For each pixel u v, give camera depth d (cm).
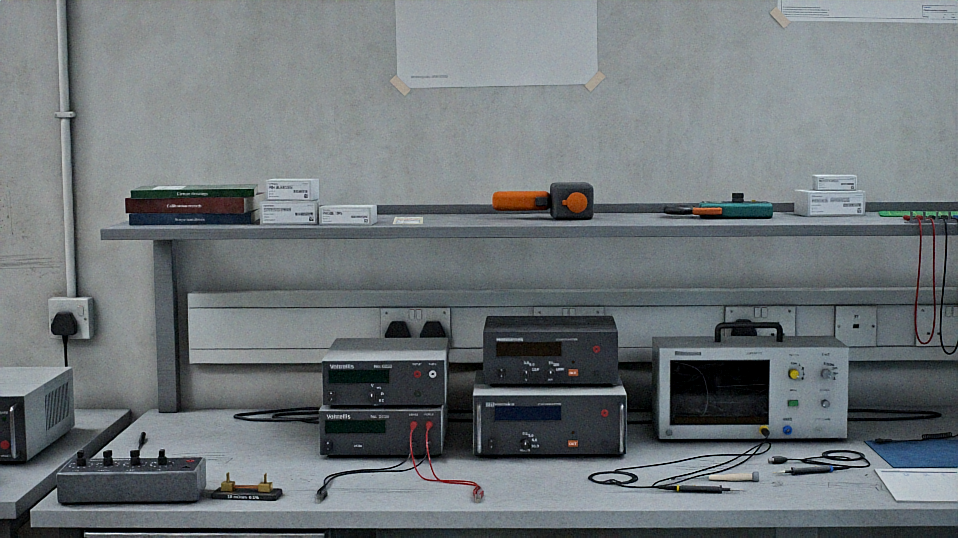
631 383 314.0
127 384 316.4
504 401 267.3
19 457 265.3
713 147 308.1
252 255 312.7
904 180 307.9
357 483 252.2
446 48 307.0
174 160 310.9
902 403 313.2
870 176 308.0
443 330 305.9
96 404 317.1
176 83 309.1
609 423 267.3
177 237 274.7
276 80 308.5
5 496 244.6
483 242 311.3
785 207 302.9
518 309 307.8
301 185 279.9
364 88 308.3
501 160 309.4
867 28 304.6
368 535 294.2
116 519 236.2
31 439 268.0
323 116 309.2
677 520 234.2
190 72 308.7
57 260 313.8
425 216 298.4
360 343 286.4
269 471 260.8
